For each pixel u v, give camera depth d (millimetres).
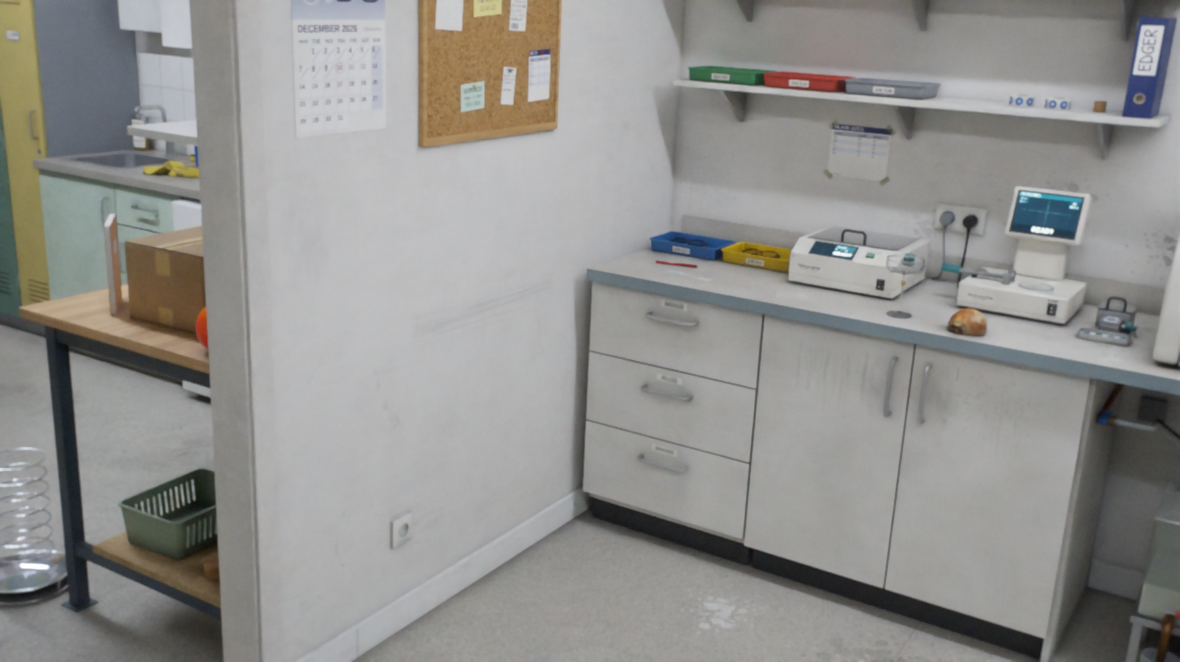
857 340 3292
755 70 3897
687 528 3829
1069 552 3188
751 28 3911
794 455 3479
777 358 3439
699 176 4135
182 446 4477
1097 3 3342
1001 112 3334
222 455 2735
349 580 3074
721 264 3822
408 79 2898
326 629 3033
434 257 3118
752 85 3753
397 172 2929
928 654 3284
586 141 3650
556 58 3401
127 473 4221
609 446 3840
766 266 3771
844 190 3860
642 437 3761
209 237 2590
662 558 3761
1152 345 3115
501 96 3215
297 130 2617
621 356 3735
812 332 3360
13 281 5661
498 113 3220
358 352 2932
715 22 3975
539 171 3461
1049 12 3413
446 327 3220
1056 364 2986
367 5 2729
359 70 2746
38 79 5213
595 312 3752
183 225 4723
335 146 2729
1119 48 3337
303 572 2916
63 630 3221
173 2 4933
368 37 2751
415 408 3172
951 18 3562
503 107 3234
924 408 3231
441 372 3240
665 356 3646
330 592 3018
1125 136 3378
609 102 3722
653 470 3766
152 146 5677
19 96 5308
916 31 3625
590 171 3703
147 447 4455
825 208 3909
